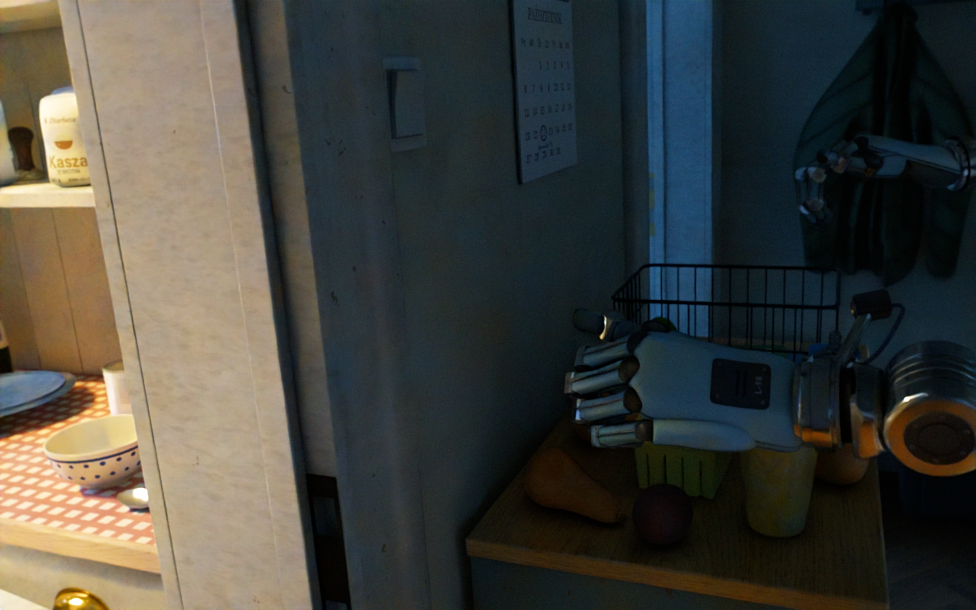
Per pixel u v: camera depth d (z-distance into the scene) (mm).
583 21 1306
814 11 2584
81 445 1226
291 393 637
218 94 583
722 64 2720
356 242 684
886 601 753
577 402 648
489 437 1013
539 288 1162
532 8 1068
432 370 861
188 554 732
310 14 615
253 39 577
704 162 2528
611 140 1493
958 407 520
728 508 930
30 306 1698
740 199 2807
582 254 1351
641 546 865
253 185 592
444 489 900
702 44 2445
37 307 1691
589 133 1361
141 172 643
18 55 1540
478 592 926
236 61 571
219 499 701
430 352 855
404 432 746
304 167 591
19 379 1570
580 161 1321
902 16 2386
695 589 816
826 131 2431
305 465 657
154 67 613
